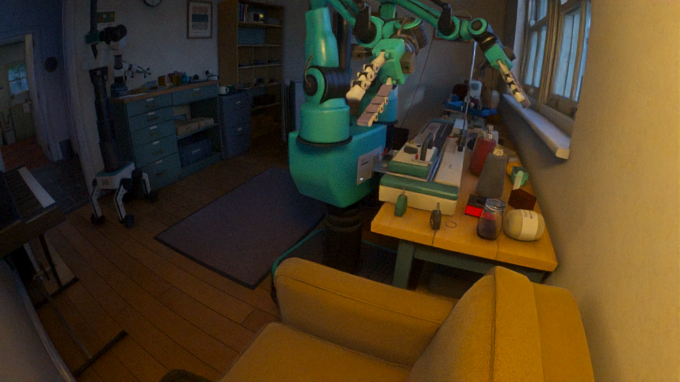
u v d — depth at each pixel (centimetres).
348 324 71.6
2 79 342.1
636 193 36.1
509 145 158.7
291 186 257.8
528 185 105.5
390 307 66.7
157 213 201.1
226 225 195.2
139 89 206.4
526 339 31.9
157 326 111.1
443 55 321.7
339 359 68.5
